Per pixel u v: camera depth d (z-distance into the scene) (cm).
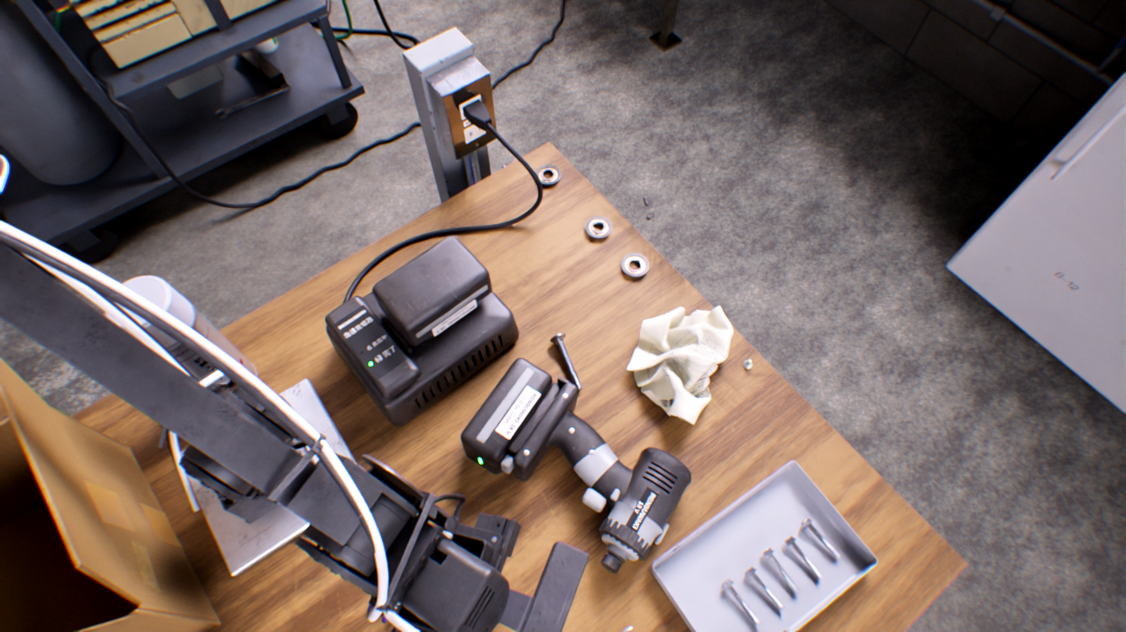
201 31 170.0
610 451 75.7
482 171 113.7
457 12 243.1
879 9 231.0
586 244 94.7
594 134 214.8
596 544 75.1
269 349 86.5
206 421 42.5
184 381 42.0
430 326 76.2
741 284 187.9
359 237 195.0
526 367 77.0
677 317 86.4
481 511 76.8
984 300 185.9
